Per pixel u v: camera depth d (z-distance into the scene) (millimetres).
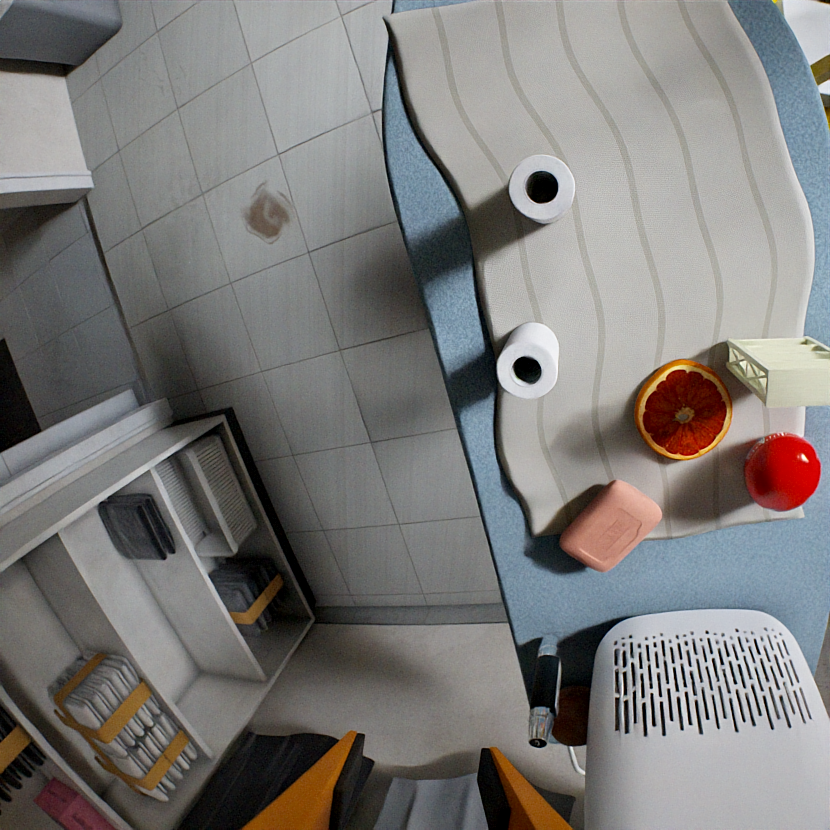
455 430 1446
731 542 426
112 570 1392
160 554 1280
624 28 292
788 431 370
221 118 1268
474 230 391
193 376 1662
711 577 446
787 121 281
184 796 1098
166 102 1291
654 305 371
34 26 967
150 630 1475
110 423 1590
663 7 275
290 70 1162
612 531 427
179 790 1120
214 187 1365
